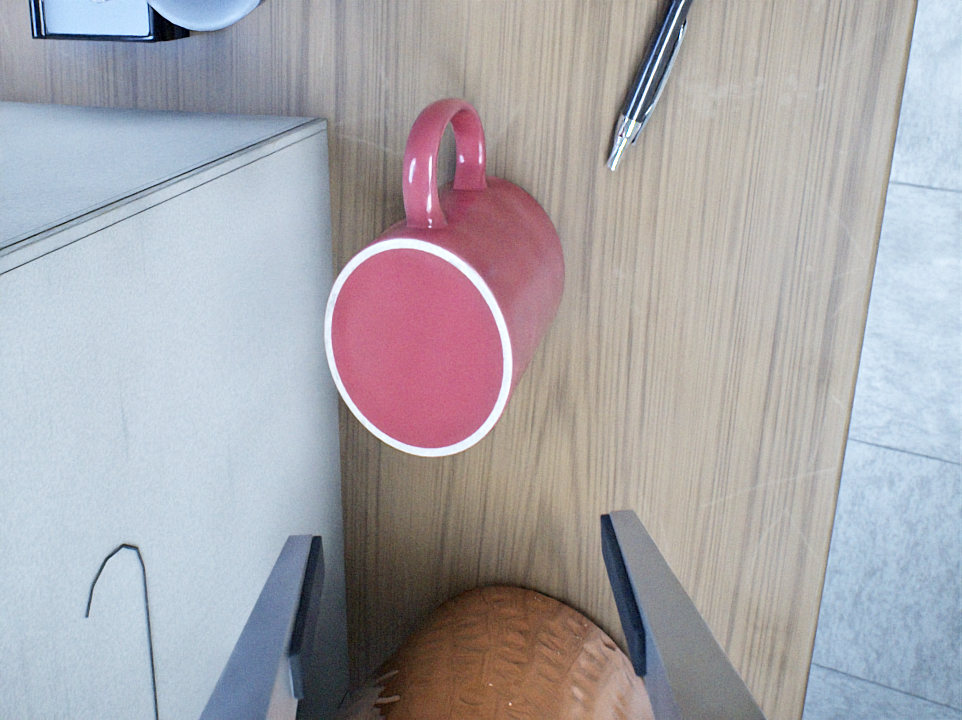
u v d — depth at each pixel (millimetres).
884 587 1148
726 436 398
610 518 180
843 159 358
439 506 464
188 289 341
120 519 310
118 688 314
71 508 286
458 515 461
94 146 395
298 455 435
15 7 509
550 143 403
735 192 376
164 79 479
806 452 386
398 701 359
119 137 413
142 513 321
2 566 260
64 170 353
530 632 409
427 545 472
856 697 1190
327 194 451
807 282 372
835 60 352
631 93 377
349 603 499
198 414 351
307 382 440
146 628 327
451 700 354
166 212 325
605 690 394
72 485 286
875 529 1139
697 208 384
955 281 1048
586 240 406
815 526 391
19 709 269
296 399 430
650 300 400
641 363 407
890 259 1071
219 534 371
